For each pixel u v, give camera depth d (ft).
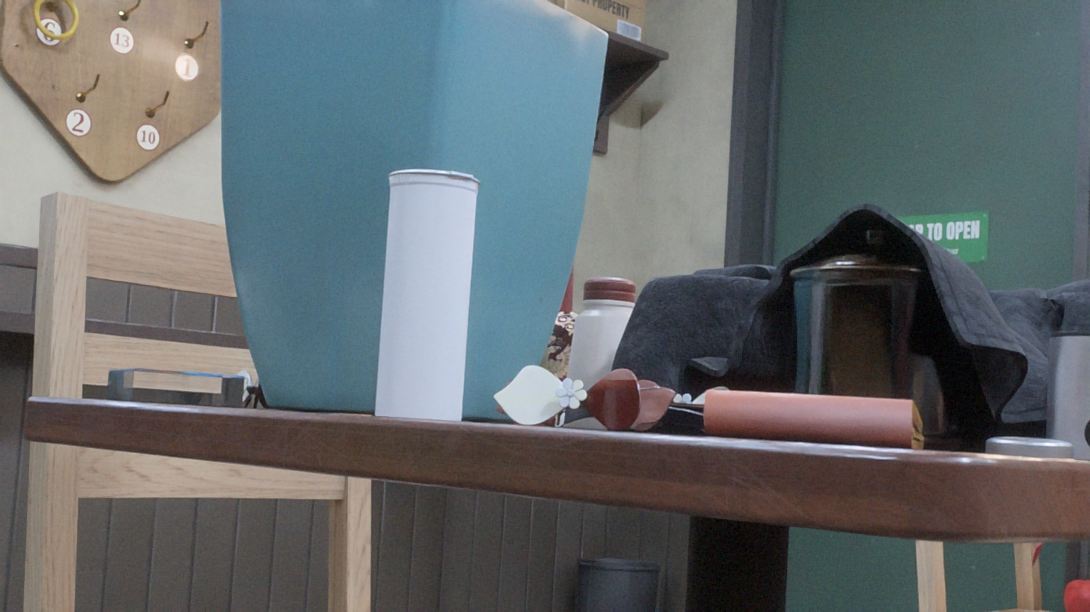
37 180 8.834
